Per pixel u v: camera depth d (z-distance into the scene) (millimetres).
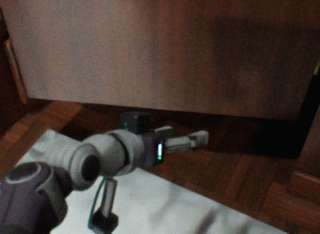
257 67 713
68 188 398
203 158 930
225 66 719
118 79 765
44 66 761
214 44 689
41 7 673
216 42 686
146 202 845
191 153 937
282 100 761
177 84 759
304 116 1002
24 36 718
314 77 1077
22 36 718
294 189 863
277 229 813
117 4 654
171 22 667
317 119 736
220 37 678
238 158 930
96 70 755
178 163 922
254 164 922
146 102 800
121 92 788
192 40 688
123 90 784
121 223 818
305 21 642
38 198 358
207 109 796
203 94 770
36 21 693
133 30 686
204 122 989
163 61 725
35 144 926
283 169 915
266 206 862
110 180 483
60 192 387
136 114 482
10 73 901
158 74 747
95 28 691
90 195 853
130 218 824
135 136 481
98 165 414
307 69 706
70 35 706
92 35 701
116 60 734
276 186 890
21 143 950
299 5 624
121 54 724
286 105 768
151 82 762
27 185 361
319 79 1073
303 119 996
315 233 828
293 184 854
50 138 936
